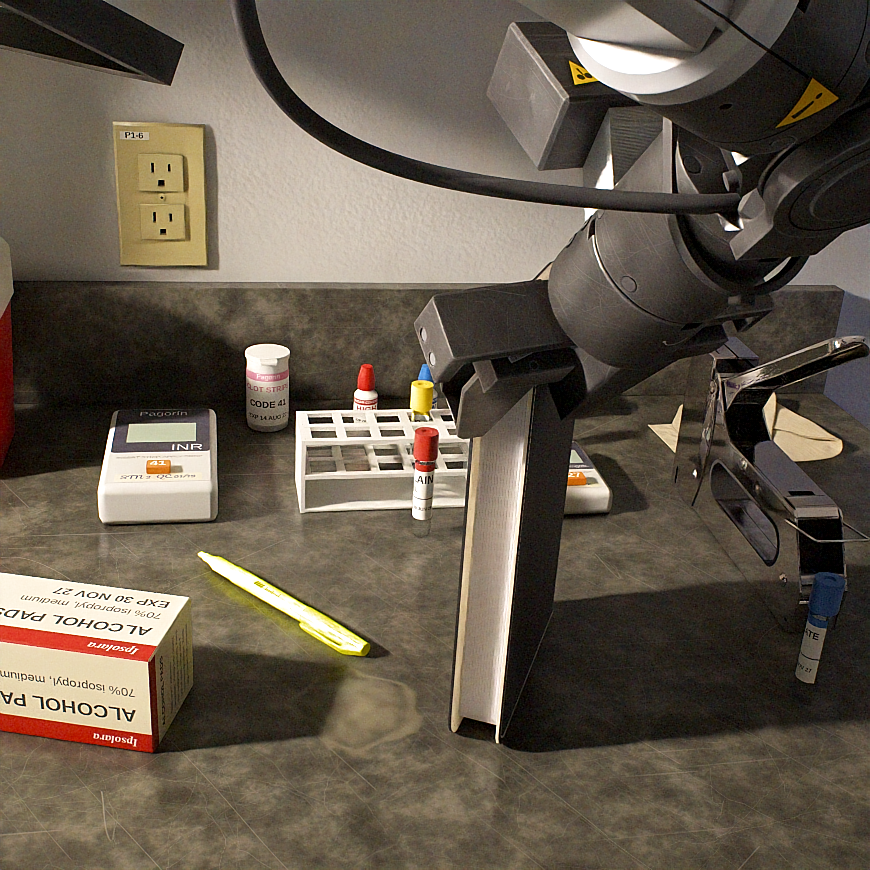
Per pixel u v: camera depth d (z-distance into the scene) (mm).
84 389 948
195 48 874
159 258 930
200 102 891
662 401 1033
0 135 875
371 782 552
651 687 635
